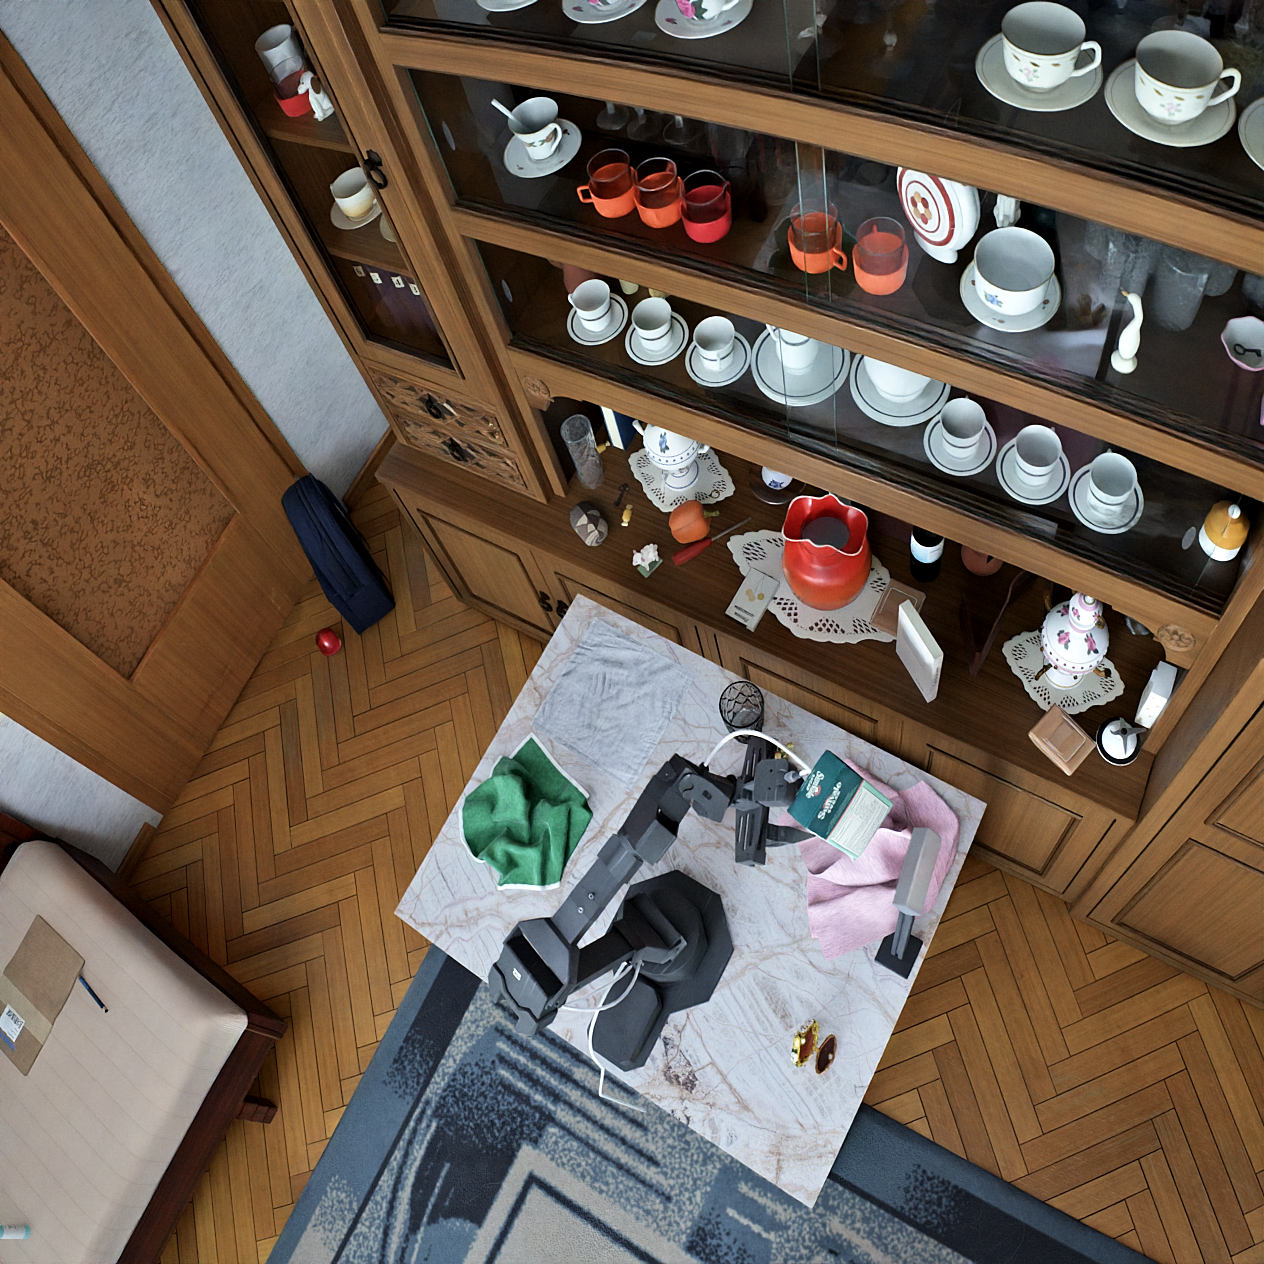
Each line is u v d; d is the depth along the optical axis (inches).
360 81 52.58
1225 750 50.84
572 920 47.87
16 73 69.10
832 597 72.95
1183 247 35.80
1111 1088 79.52
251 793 110.09
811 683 77.27
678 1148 85.14
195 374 95.06
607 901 47.97
